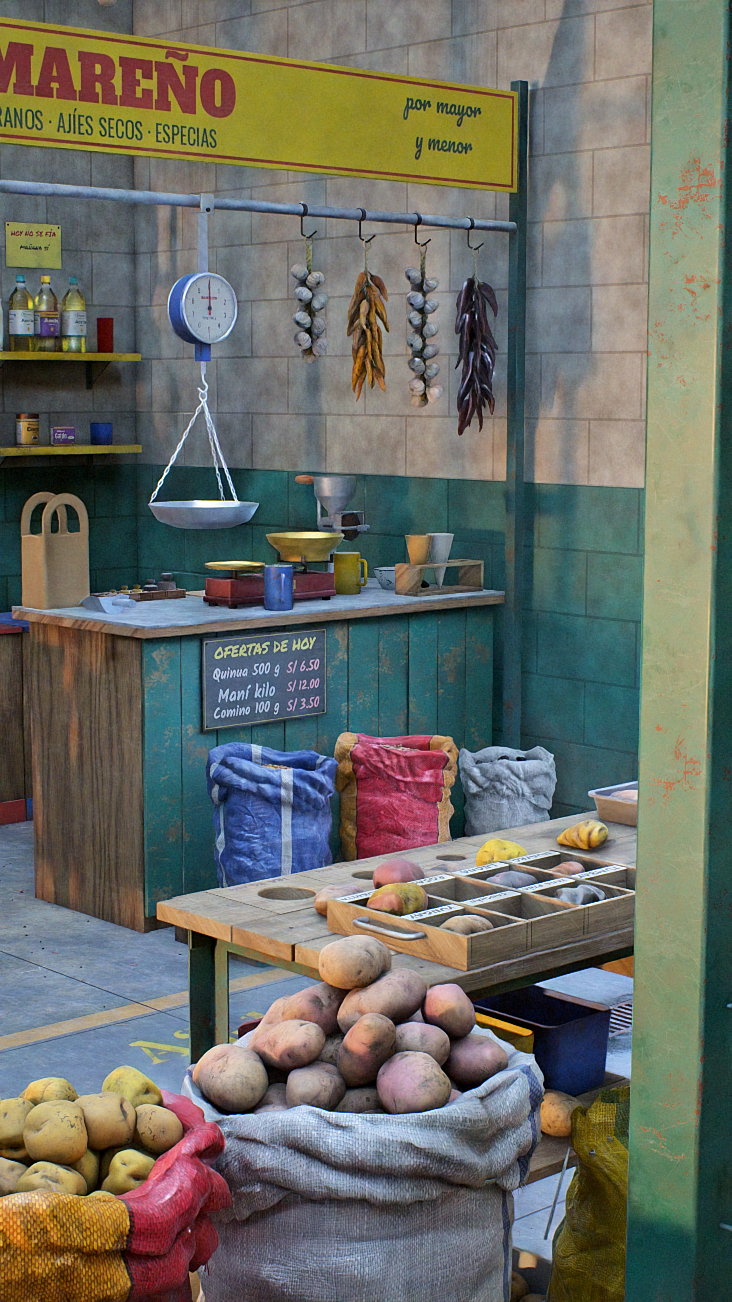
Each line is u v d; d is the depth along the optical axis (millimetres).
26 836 6771
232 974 5182
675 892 1728
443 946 2432
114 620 5519
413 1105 1927
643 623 1728
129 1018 4814
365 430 6850
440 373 6564
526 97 6113
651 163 1677
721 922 1723
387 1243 1933
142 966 5250
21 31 4877
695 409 1666
